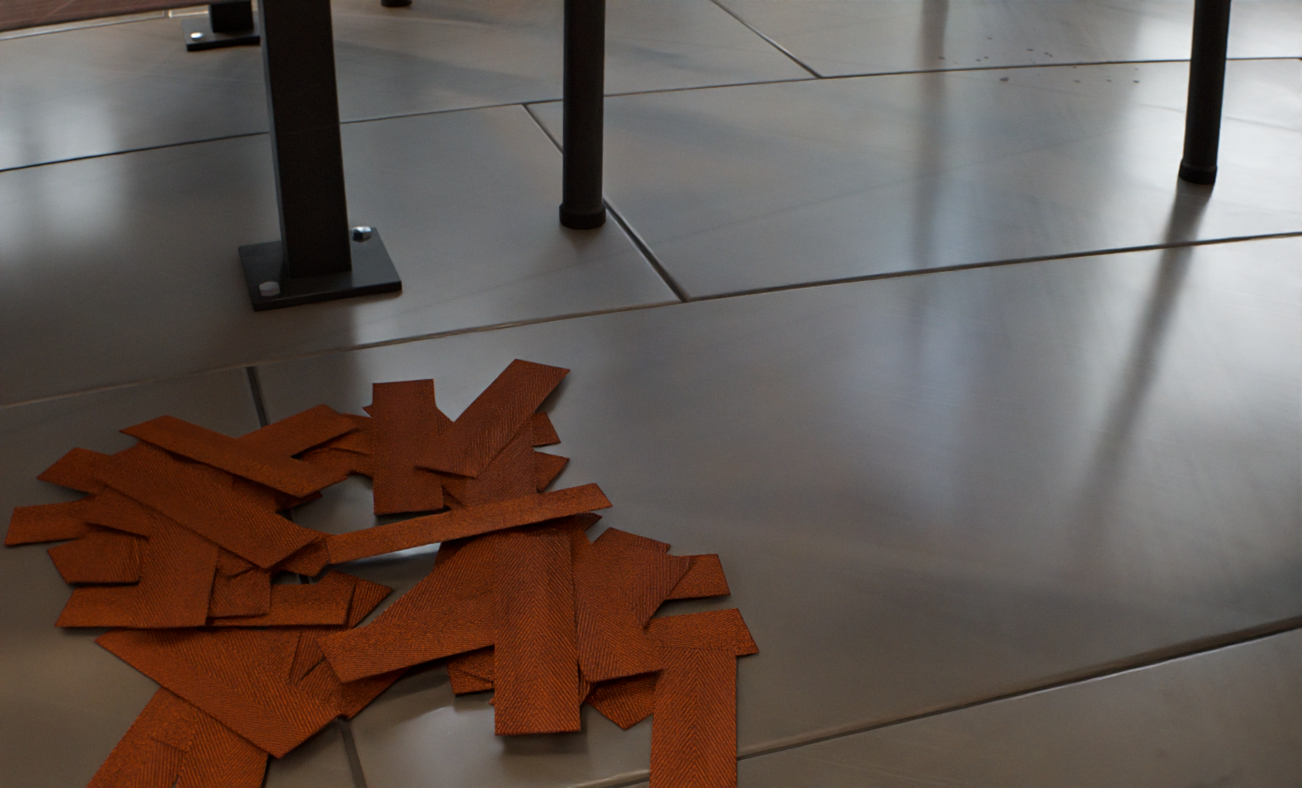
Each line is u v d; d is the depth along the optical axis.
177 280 0.728
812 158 0.886
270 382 0.648
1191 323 0.737
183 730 0.469
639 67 1.013
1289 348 0.723
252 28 1.055
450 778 0.462
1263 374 0.699
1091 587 0.556
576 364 0.670
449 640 0.498
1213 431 0.653
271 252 0.743
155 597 0.509
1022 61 1.070
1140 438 0.644
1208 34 0.846
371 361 0.666
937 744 0.485
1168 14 1.212
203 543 0.534
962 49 1.084
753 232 0.795
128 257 0.748
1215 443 0.644
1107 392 0.675
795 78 1.008
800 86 0.994
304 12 0.648
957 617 0.538
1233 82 1.069
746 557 0.560
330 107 0.678
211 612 0.508
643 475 0.601
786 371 0.674
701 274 0.750
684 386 0.659
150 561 0.524
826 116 0.948
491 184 0.834
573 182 0.776
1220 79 0.861
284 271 0.725
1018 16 1.169
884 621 0.534
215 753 0.460
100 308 0.702
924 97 0.989
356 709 0.481
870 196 0.843
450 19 1.095
